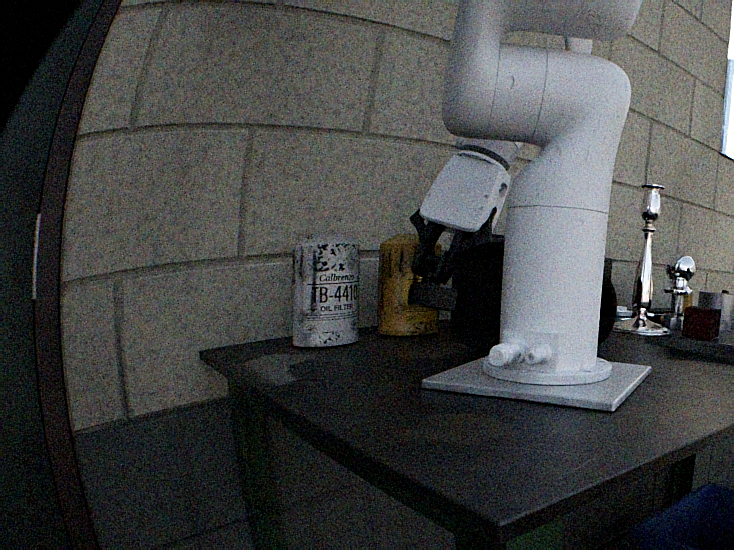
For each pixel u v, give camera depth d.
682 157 1.456
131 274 0.460
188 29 0.374
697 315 0.941
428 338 0.729
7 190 0.206
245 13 0.439
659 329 0.927
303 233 0.675
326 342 0.613
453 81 0.370
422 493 0.276
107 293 0.432
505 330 0.470
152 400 0.531
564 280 0.460
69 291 0.376
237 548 0.692
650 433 0.396
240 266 0.604
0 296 0.260
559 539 0.352
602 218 0.468
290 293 0.688
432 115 0.792
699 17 1.325
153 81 0.371
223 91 0.476
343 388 0.441
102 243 0.403
